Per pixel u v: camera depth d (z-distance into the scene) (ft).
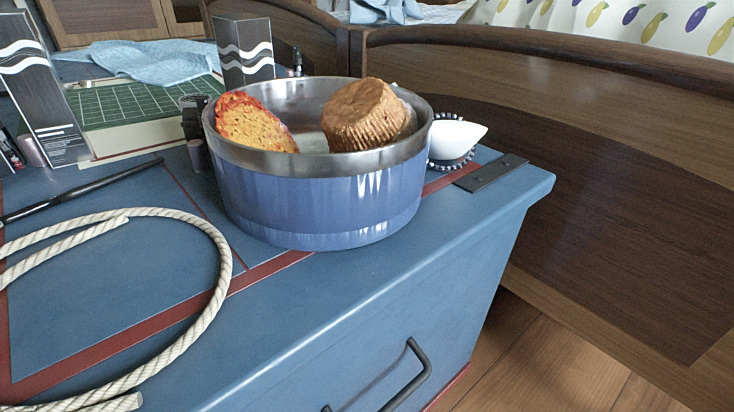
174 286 0.842
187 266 0.898
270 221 0.917
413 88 2.283
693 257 1.460
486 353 2.723
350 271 0.909
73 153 1.295
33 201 1.112
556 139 1.706
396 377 1.427
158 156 1.385
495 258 1.548
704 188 1.351
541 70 1.647
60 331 0.734
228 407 0.663
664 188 1.448
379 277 0.895
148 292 0.825
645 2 1.661
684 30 1.495
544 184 1.321
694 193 1.380
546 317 3.020
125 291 0.825
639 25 1.616
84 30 6.249
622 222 1.619
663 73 1.308
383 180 0.881
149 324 0.757
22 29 1.064
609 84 1.465
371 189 0.877
